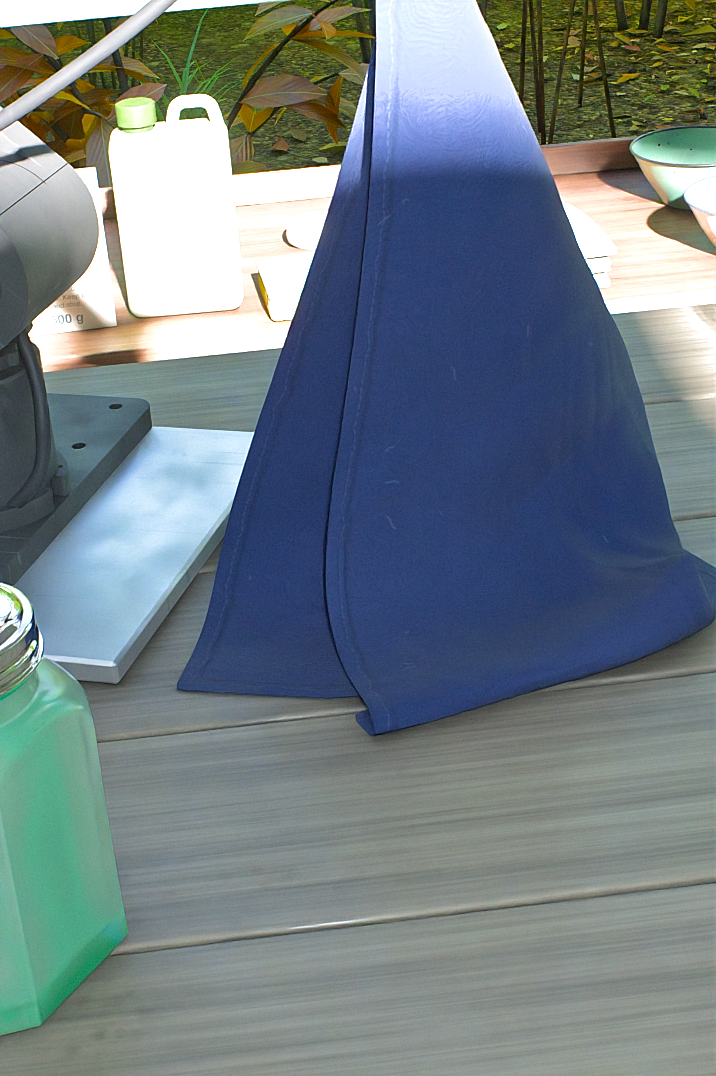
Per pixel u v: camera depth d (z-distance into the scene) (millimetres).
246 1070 499
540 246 655
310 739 632
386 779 609
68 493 761
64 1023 519
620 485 721
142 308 1918
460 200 633
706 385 861
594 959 527
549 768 609
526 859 568
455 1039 503
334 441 684
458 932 541
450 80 616
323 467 688
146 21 631
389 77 609
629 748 615
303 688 658
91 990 530
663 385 864
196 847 585
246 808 601
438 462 672
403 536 675
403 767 615
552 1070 491
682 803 587
